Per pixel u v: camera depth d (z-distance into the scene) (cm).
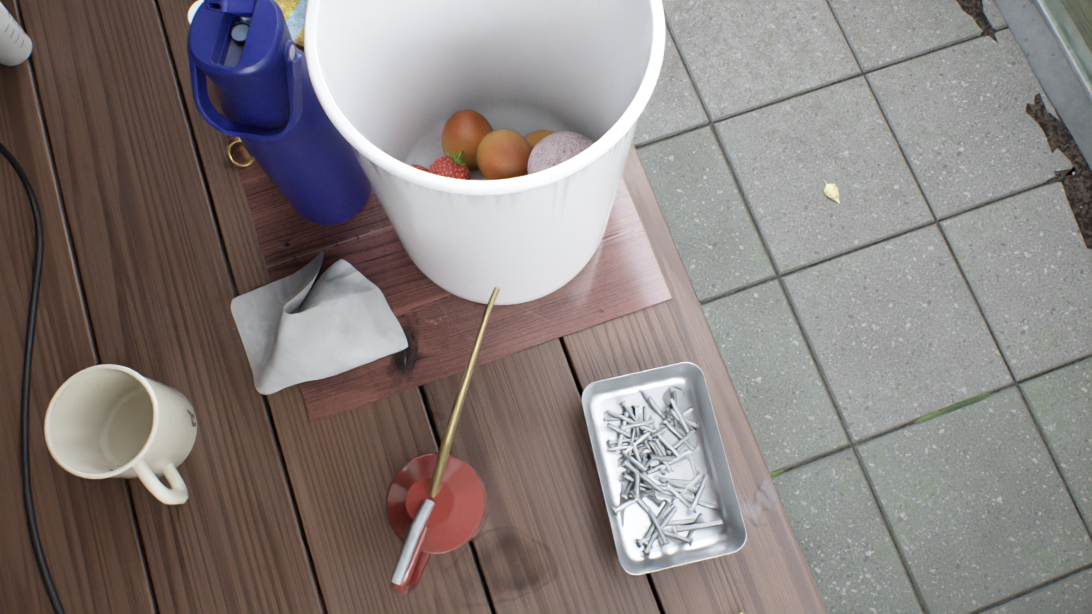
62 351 68.7
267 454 66.8
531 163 62.5
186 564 64.7
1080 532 151.2
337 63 50.0
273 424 68.4
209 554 64.9
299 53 53.2
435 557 65.0
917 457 154.4
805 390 157.2
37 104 74.2
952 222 165.4
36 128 73.6
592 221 57.0
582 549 65.2
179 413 64.0
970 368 158.5
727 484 64.6
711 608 64.2
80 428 63.7
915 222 165.4
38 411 67.5
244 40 49.4
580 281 70.2
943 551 150.3
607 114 62.9
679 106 171.2
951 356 159.0
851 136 169.8
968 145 169.6
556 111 71.3
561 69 64.5
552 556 65.0
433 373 68.2
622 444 67.1
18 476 66.2
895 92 172.3
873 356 158.9
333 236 71.0
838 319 160.6
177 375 68.3
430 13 57.9
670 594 64.4
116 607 63.9
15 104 74.1
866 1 177.6
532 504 66.0
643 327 69.5
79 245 71.0
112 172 72.6
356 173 66.6
